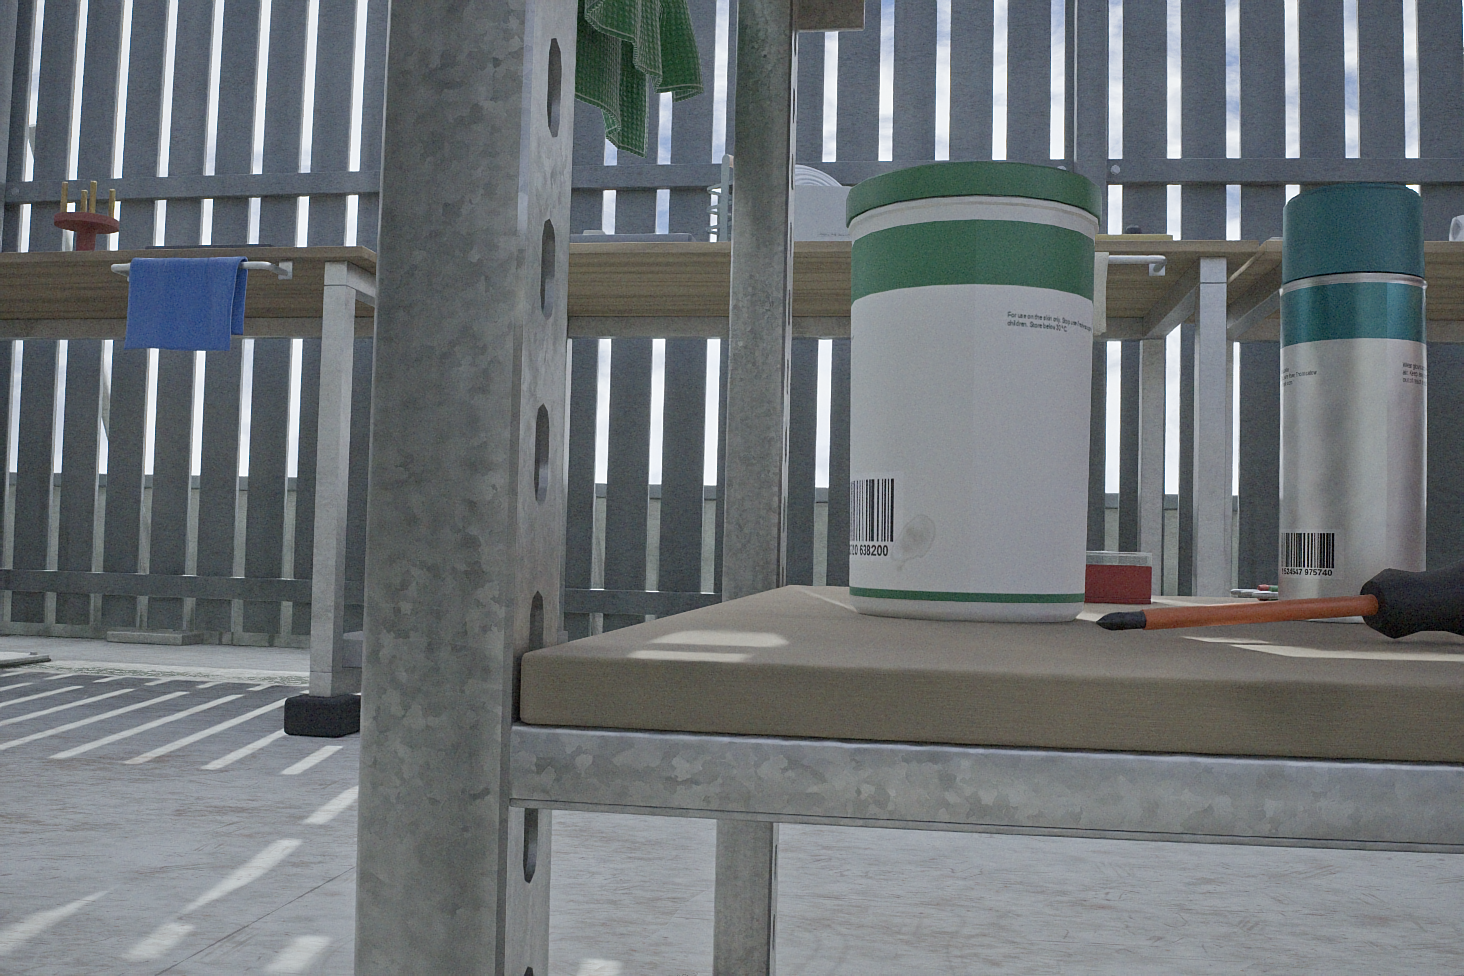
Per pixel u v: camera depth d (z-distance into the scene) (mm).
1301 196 618
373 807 342
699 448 2896
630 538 2910
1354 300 597
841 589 916
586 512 2927
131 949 1034
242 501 3914
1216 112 2763
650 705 333
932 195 545
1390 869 1409
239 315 2179
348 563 3004
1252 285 2227
